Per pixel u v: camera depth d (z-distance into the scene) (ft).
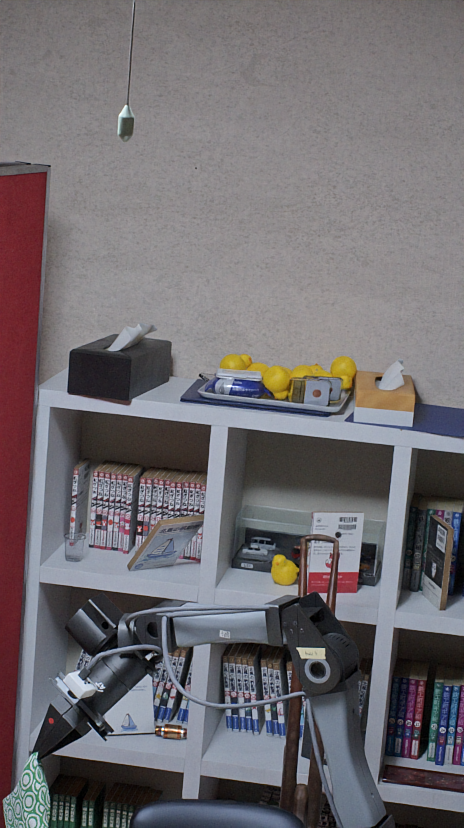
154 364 12.415
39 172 11.584
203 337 12.945
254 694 12.923
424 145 12.444
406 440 11.809
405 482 11.863
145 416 12.065
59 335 13.115
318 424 11.884
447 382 12.722
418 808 13.293
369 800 8.034
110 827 13.306
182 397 12.109
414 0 12.275
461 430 11.903
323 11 12.387
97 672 8.380
